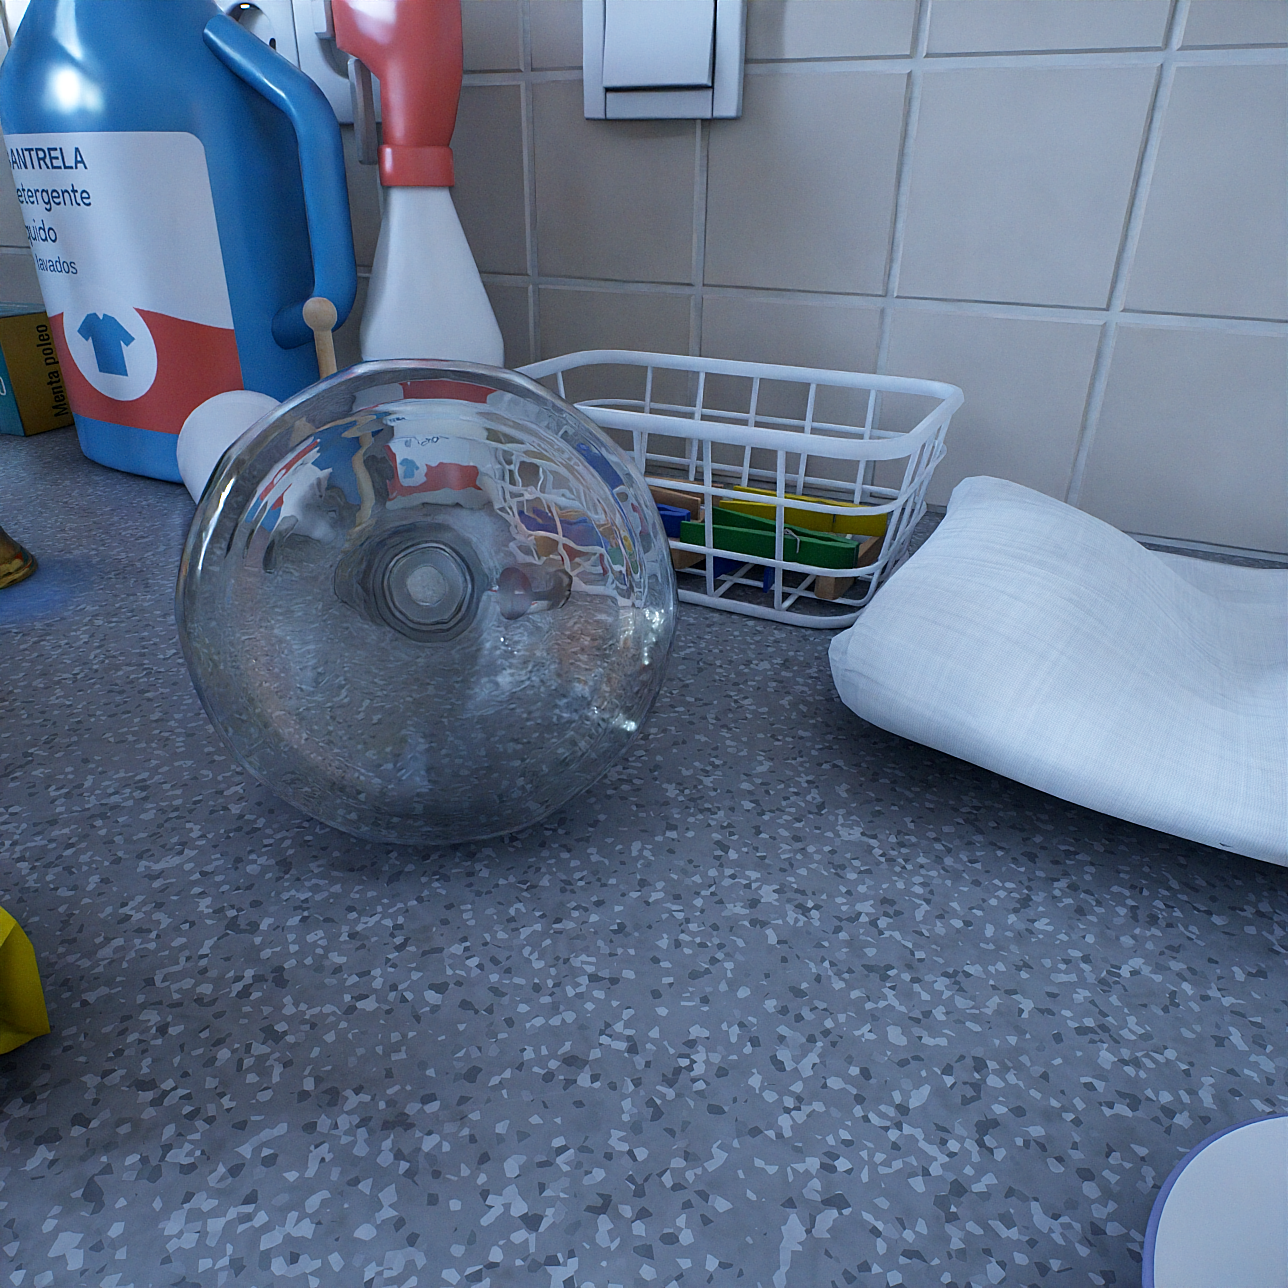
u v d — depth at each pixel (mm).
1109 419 436
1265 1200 141
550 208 510
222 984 195
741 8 424
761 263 475
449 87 413
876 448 309
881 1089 175
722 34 430
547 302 533
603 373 535
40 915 212
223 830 241
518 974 199
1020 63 398
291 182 470
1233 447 419
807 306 473
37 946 204
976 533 280
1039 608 240
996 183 418
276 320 475
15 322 580
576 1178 158
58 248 476
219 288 454
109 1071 176
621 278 509
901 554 407
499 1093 173
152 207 438
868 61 421
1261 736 221
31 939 206
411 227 436
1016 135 407
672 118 456
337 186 433
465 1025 187
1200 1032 187
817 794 259
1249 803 203
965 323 446
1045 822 249
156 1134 164
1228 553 438
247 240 455
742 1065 179
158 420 490
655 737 285
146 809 249
